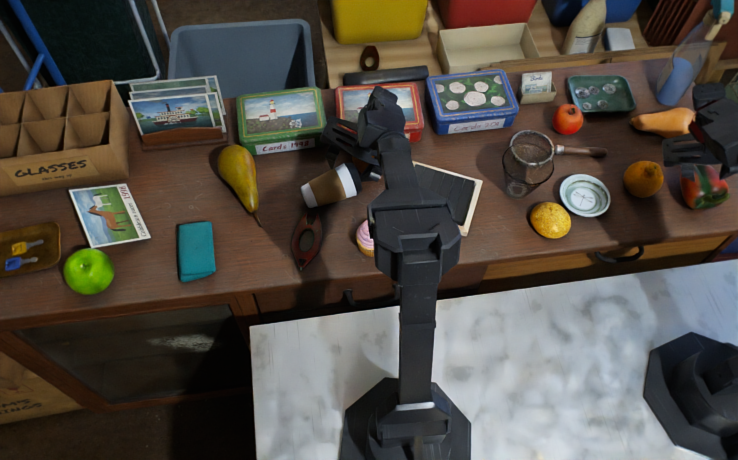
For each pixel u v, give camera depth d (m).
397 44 1.701
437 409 0.787
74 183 1.143
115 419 1.681
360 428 0.940
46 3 1.605
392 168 0.792
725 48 1.655
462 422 0.948
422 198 0.723
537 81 1.270
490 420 0.960
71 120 1.114
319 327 1.035
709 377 0.909
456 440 0.934
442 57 1.620
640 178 1.118
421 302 0.681
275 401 0.968
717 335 1.043
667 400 0.973
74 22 1.672
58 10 1.630
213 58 1.945
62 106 1.186
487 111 1.203
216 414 1.694
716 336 1.042
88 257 0.987
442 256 0.648
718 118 0.880
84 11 1.646
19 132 1.114
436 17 1.764
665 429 0.954
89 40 1.733
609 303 1.070
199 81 1.161
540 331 1.040
